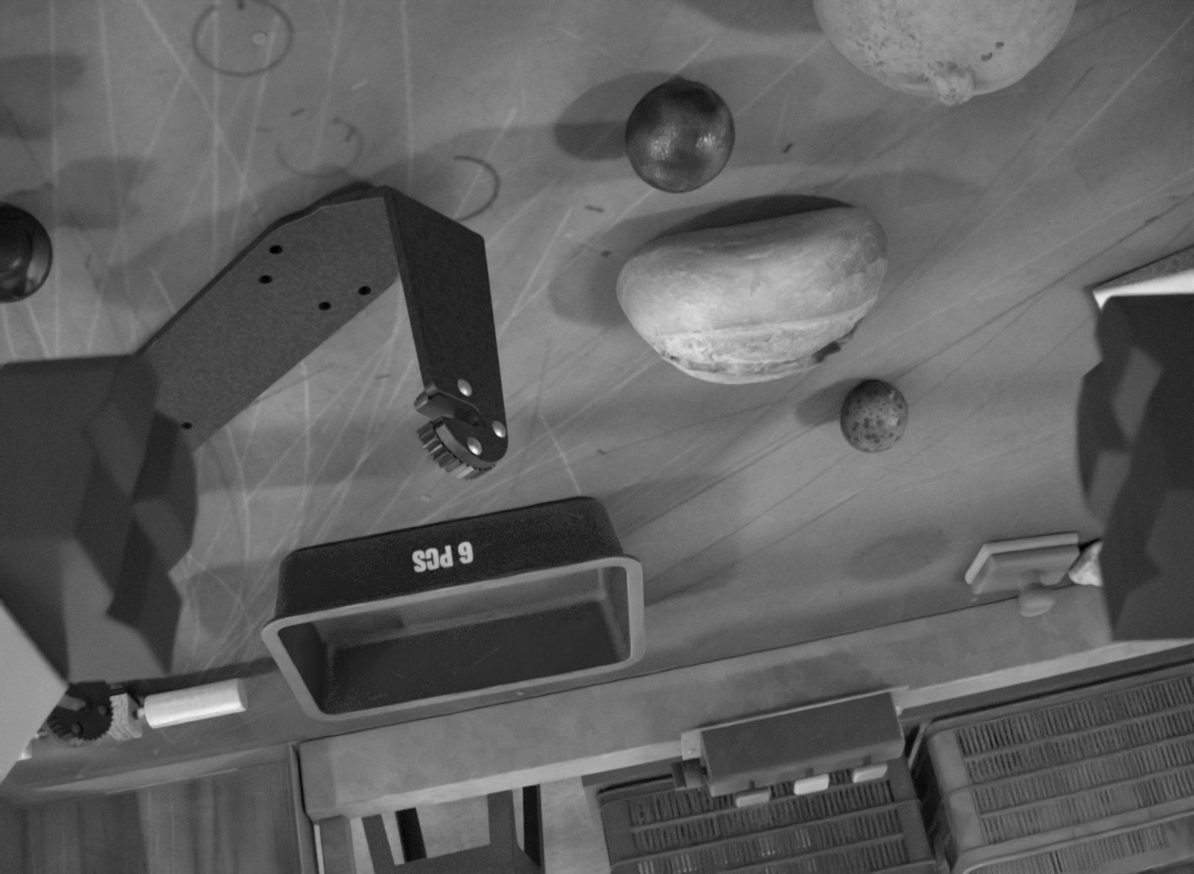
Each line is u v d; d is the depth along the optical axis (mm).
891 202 799
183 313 782
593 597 1161
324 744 1335
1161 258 879
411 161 718
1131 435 90
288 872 1328
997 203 811
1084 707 2869
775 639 1306
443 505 1015
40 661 100
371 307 815
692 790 2886
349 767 1321
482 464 645
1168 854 2993
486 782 1307
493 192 748
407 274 666
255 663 1185
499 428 659
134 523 100
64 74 628
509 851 2841
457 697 1151
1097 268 880
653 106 674
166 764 1343
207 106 662
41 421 94
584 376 906
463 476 649
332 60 651
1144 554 88
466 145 714
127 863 1351
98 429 95
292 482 959
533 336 862
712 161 680
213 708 1160
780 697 1298
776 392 955
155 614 101
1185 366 84
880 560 1199
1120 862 3002
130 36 616
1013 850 2652
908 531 1161
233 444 910
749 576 1187
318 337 819
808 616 1274
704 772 1276
